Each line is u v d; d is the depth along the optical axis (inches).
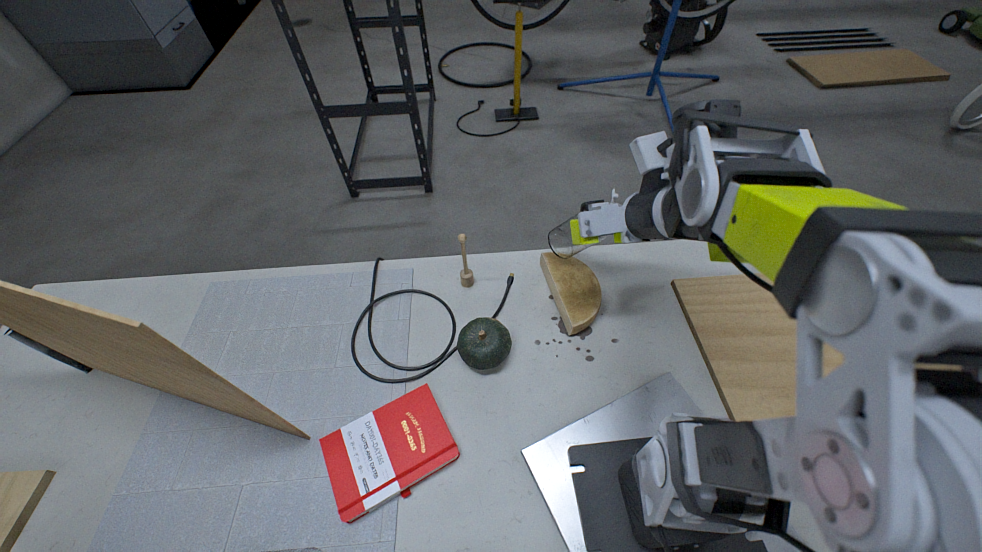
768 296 22.94
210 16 133.42
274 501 17.09
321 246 68.31
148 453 18.36
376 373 20.66
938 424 5.10
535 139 87.21
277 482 17.55
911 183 76.72
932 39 116.12
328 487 17.40
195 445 18.55
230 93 101.24
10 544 16.21
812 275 6.56
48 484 17.67
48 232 71.15
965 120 85.72
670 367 20.80
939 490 4.91
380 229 70.67
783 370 20.14
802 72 104.18
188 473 17.81
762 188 9.16
